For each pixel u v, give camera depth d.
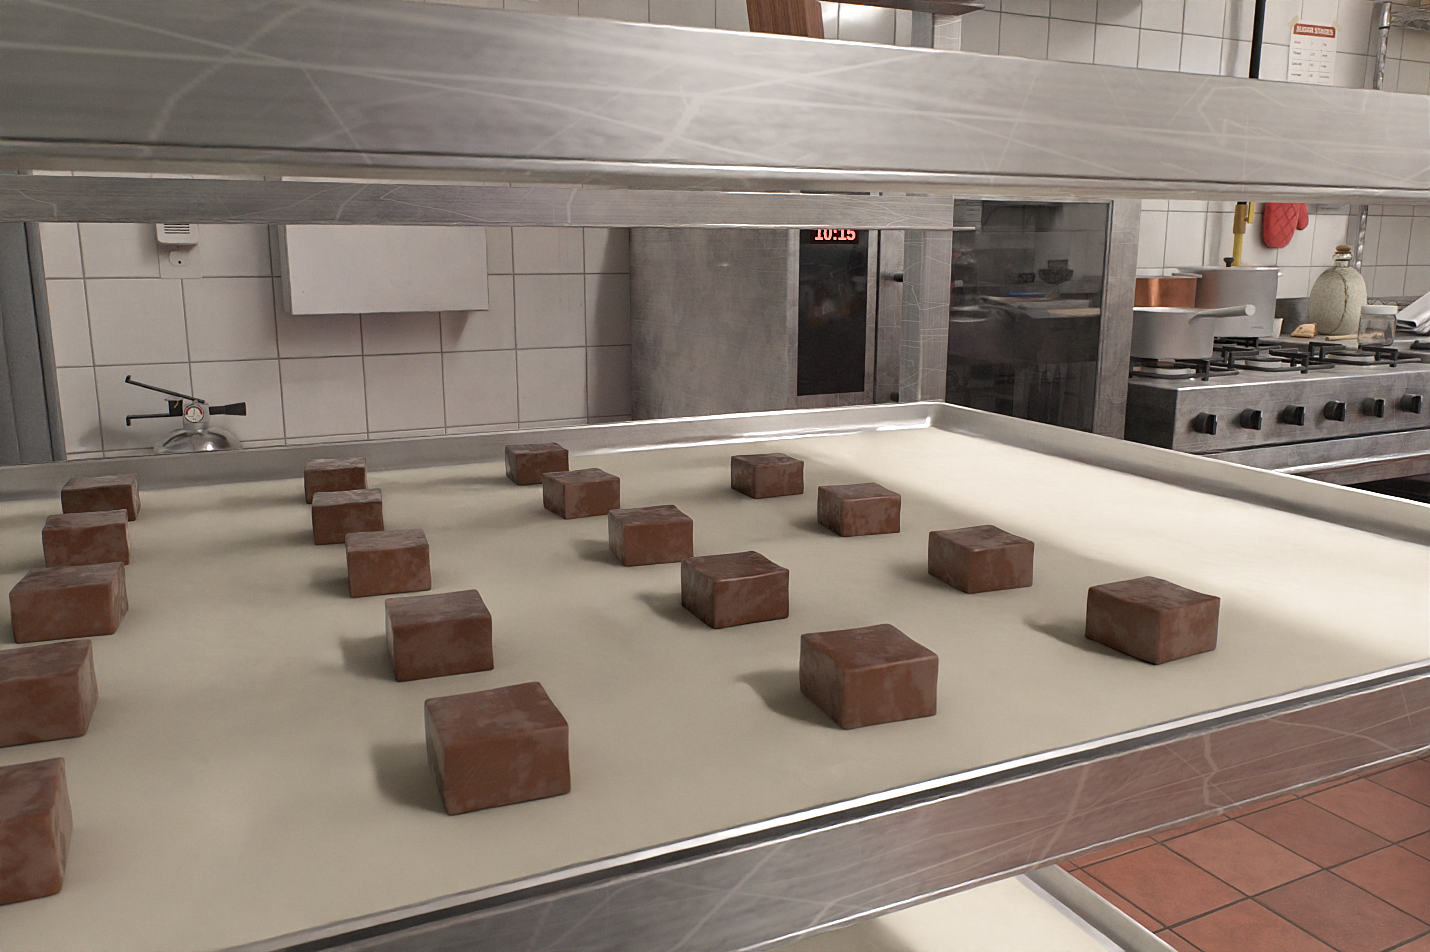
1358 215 3.372
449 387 2.268
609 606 0.376
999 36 2.711
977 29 2.676
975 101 0.189
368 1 0.146
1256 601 0.382
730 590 0.352
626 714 0.289
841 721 0.280
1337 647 0.339
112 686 0.307
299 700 0.298
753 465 0.533
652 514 0.435
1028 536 0.468
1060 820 0.230
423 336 2.226
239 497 0.537
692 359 2.089
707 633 0.350
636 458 0.637
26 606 0.338
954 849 0.219
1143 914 1.929
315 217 0.580
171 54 0.138
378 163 0.150
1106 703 0.297
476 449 0.632
